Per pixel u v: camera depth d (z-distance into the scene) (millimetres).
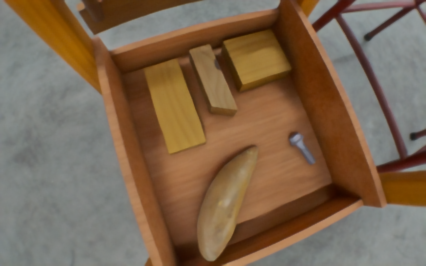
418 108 580
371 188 283
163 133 359
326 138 365
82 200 466
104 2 358
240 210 360
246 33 406
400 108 573
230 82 406
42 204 456
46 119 498
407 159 295
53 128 495
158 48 360
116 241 454
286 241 289
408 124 564
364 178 294
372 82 328
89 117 507
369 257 476
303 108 405
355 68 586
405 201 234
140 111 384
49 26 198
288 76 417
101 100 518
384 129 553
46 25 194
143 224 246
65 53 248
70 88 519
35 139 486
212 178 368
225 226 299
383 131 552
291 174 378
